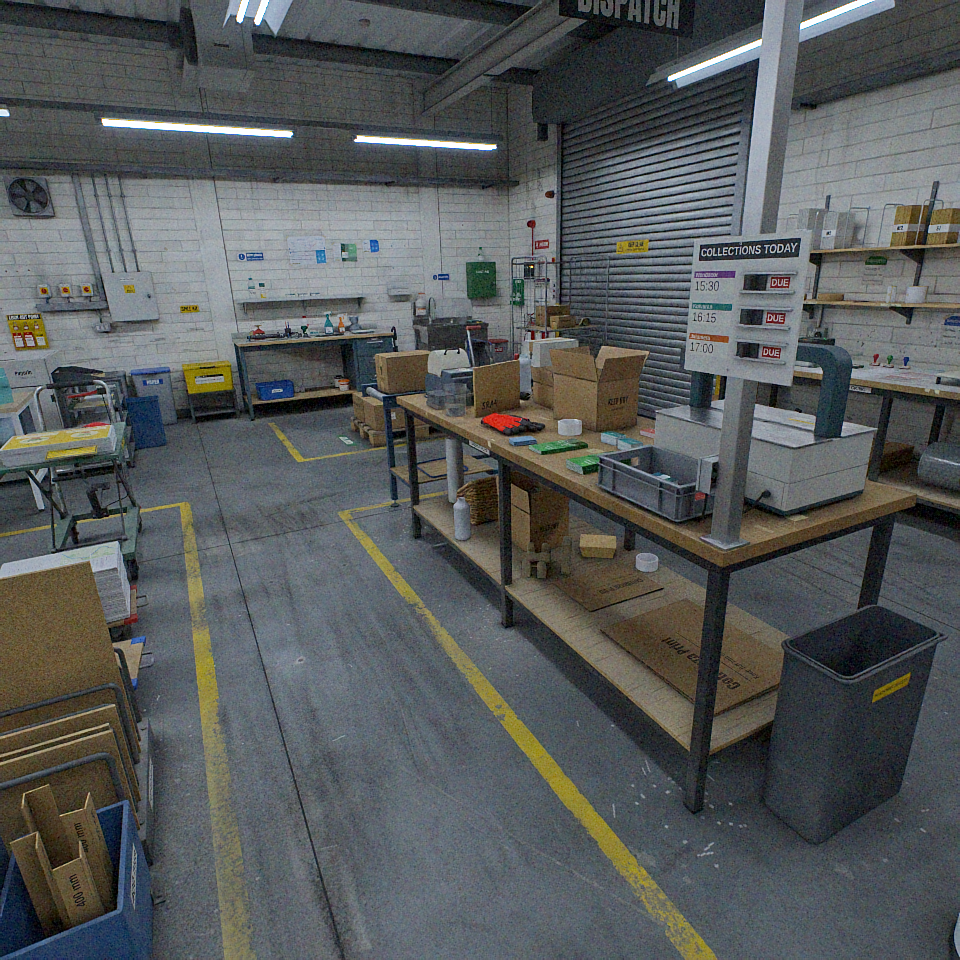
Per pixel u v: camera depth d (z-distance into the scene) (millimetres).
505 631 2754
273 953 1469
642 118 5858
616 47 5537
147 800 1800
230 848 1743
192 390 6880
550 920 1524
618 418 2637
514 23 5453
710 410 1996
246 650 2674
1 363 4736
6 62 5730
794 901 1550
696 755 1743
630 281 6412
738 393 1384
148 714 2297
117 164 6320
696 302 1435
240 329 7290
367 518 4088
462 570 3331
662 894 1577
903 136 3962
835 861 1650
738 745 1814
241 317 7258
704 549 1531
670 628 2318
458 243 8209
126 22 5467
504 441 2507
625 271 6445
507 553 2659
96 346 6684
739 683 2001
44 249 6246
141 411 5889
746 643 2212
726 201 5179
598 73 5803
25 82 5828
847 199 4346
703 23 4686
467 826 1790
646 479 1730
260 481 4907
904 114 3935
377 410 5718
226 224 6917
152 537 3894
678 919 1515
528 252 8149
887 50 3958
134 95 6225
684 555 1647
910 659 1629
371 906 1571
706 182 5329
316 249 7419
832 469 1682
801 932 1478
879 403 4397
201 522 4111
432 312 8304
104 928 1263
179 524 4089
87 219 6295
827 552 3403
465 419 2905
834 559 3320
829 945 1448
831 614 2804
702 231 5459
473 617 2874
